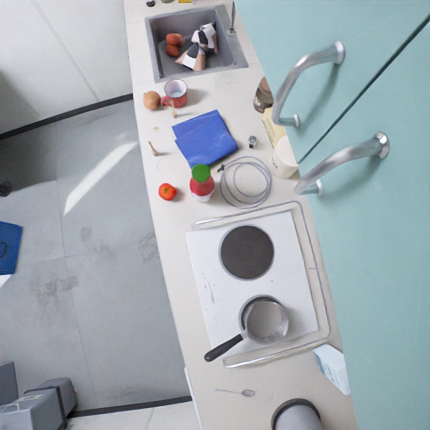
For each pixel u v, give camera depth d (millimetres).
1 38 1109
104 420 1351
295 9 239
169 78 1003
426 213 147
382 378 220
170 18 1099
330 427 746
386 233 194
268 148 948
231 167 931
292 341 813
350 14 168
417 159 146
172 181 917
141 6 1098
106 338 1608
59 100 1709
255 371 790
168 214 893
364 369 253
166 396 1535
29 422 1080
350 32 174
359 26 163
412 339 174
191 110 975
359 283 248
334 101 227
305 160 326
